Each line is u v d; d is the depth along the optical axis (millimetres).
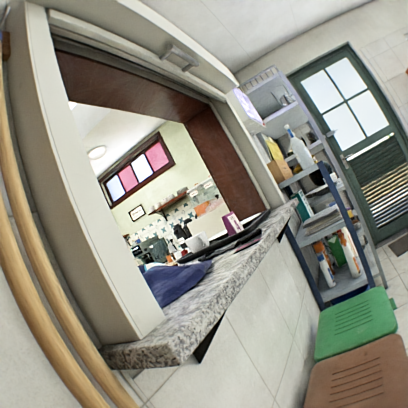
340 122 2562
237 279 391
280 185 1270
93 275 277
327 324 902
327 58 2476
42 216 306
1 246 169
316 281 1458
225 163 1284
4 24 339
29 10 314
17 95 313
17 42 314
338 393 507
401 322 1172
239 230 849
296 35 2434
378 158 2436
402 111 2127
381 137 2377
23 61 303
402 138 2268
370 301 856
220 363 462
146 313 291
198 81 963
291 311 901
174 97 1024
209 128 1292
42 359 219
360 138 2495
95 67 618
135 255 3163
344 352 694
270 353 635
